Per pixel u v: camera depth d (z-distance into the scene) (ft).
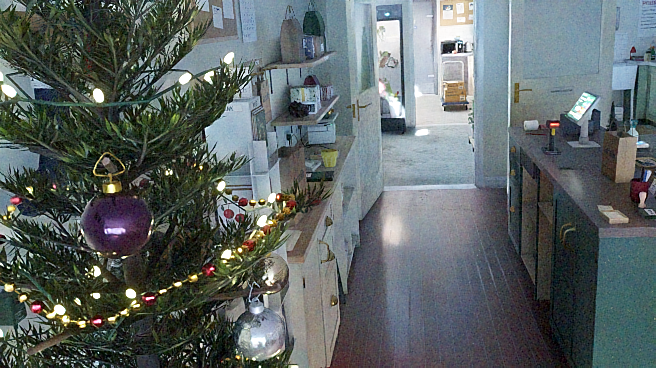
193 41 1.730
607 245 7.638
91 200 1.293
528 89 18.200
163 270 1.930
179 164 1.969
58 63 1.478
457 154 25.217
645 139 25.641
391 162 24.600
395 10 28.838
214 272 1.324
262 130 6.450
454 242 15.580
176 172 1.939
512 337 10.891
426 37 43.673
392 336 11.201
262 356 1.650
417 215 17.874
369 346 10.912
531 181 13.161
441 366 10.144
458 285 13.111
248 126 6.172
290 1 13.516
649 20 29.360
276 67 10.094
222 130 6.220
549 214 10.944
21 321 4.019
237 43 9.255
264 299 6.518
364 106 16.965
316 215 9.012
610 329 7.929
